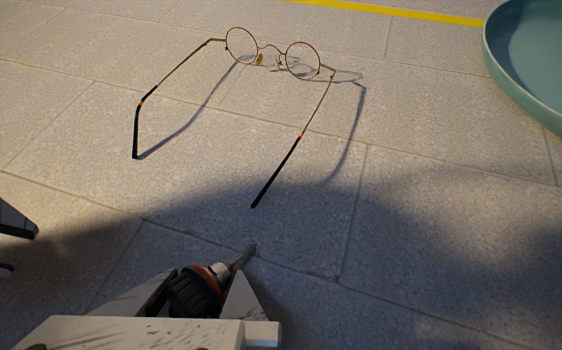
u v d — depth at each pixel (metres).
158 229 0.181
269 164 0.208
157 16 0.333
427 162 0.205
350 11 0.328
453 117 0.229
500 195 0.188
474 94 0.244
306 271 0.164
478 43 0.286
